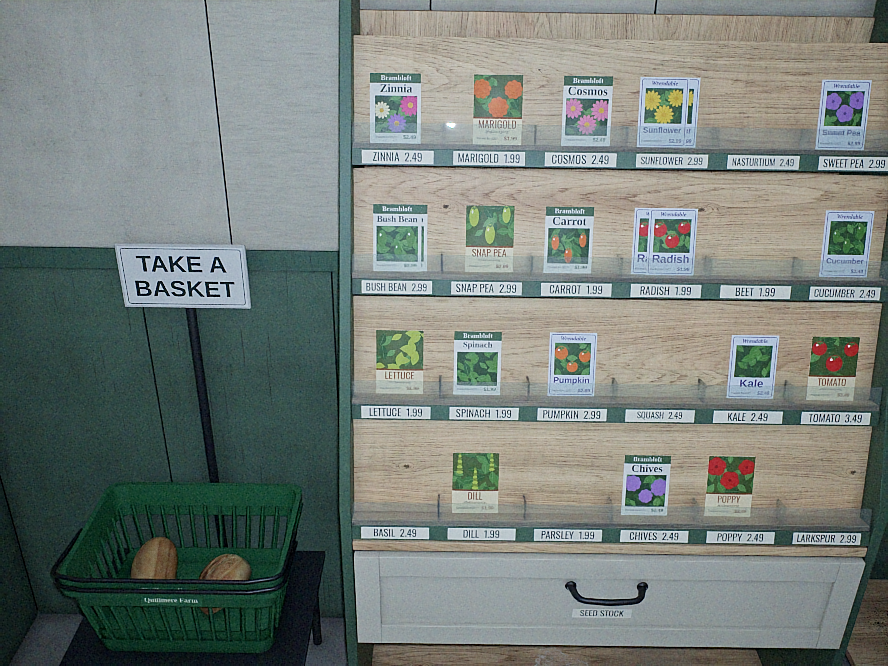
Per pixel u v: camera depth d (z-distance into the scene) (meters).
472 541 1.535
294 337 1.862
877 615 2.011
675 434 1.525
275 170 1.690
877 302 1.510
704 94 1.456
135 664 1.760
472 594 1.581
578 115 1.460
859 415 1.496
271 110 1.636
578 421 1.499
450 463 1.538
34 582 2.191
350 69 1.413
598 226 1.485
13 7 1.552
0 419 1.962
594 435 1.526
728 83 1.452
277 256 1.767
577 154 1.437
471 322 1.501
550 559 1.531
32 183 1.704
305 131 1.654
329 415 1.954
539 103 1.460
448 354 1.515
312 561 2.036
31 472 2.031
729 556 1.544
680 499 1.554
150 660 1.770
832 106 1.457
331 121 1.645
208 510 1.948
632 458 1.534
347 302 1.454
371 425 1.522
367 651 1.888
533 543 1.532
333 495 2.059
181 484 1.925
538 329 1.504
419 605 1.594
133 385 1.919
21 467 2.024
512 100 1.455
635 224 1.482
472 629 1.611
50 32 1.572
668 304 1.494
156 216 1.735
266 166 1.686
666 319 1.500
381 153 1.437
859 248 1.490
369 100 1.459
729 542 1.527
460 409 1.494
